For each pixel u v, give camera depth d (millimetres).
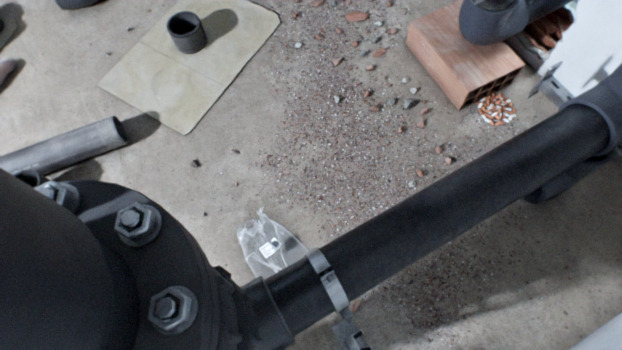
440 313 1020
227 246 1109
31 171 1109
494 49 1219
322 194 1160
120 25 1446
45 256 177
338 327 1010
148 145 1245
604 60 1082
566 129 784
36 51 1411
